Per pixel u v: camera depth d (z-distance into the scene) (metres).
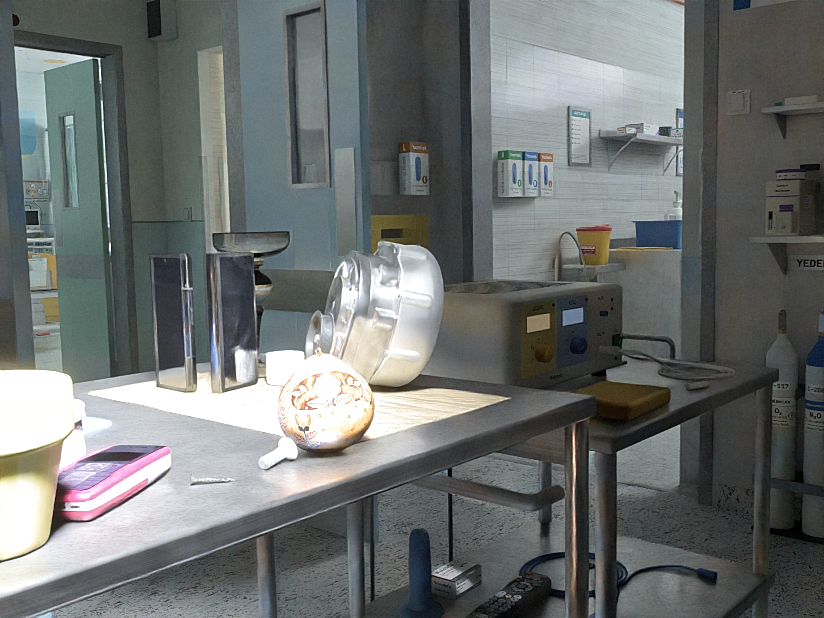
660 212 5.850
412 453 0.707
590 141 5.085
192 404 0.916
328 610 2.484
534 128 4.659
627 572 1.449
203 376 1.086
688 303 3.474
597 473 1.018
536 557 1.521
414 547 1.298
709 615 1.295
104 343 5.412
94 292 5.434
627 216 5.501
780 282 3.073
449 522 1.571
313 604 2.525
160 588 2.660
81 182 5.415
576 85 4.959
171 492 0.616
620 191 5.415
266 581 1.279
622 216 5.451
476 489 1.054
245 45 3.148
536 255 4.736
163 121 5.385
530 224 4.677
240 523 0.570
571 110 4.910
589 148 5.087
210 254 0.953
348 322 0.921
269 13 3.049
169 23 5.164
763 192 3.083
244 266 0.995
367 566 2.796
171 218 5.424
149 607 2.528
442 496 3.492
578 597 0.929
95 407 0.916
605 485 1.013
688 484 3.544
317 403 0.681
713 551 2.859
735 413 3.220
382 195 3.675
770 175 3.062
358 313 0.910
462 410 0.859
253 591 2.624
